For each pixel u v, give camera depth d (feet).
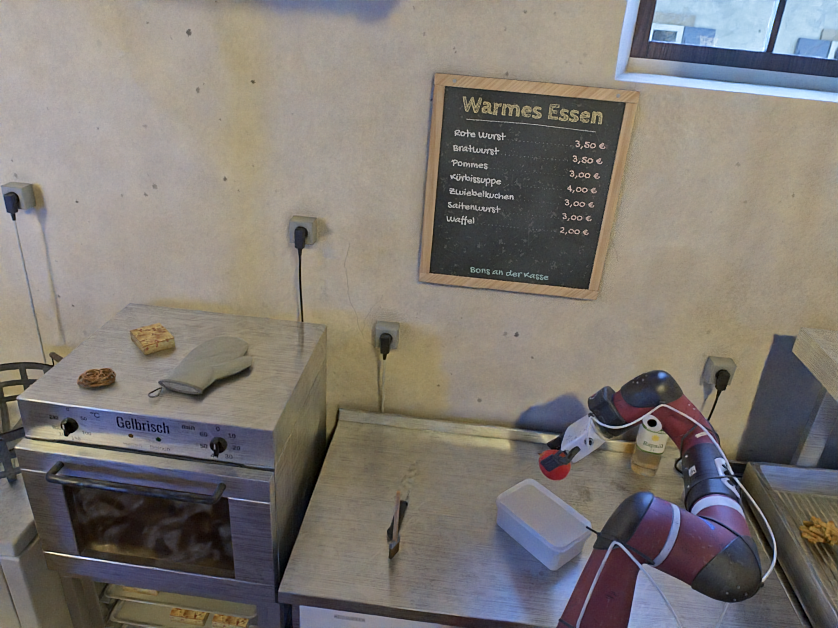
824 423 5.648
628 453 6.273
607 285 5.665
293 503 5.229
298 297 6.022
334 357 6.269
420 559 4.877
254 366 5.105
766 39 5.787
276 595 4.946
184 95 5.311
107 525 4.877
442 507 5.410
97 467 4.503
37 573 5.109
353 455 5.950
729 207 5.268
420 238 5.646
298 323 5.834
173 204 5.746
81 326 6.402
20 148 5.648
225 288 6.058
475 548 5.018
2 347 6.624
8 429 5.970
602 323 5.838
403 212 5.558
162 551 4.940
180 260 5.977
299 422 5.148
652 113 5.009
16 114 5.515
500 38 4.884
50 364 6.654
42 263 6.133
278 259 5.870
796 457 5.870
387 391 6.381
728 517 3.316
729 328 5.741
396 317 6.020
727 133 5.014
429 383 6.298
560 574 4.836
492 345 6.046
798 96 4.983
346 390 6.420
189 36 5.102
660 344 5.873
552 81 4.983
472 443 6.247
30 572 5.014
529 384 6.194
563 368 6.082
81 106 5.433
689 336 5.811
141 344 5.130
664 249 5.476
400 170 5.401
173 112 5.381
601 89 4.892
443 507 5.411
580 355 6.006
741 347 5.808
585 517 5.418
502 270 5.634
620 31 4.839
